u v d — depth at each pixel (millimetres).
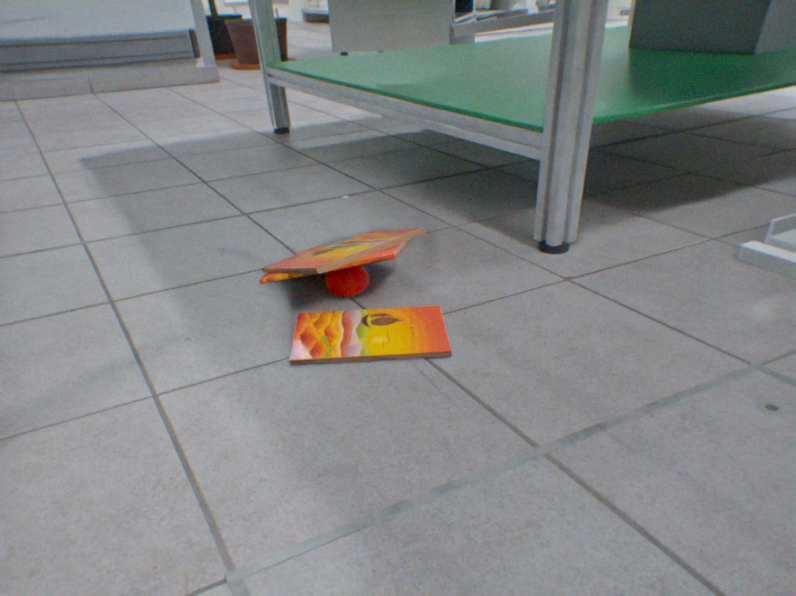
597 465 614
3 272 1104
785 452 622
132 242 1210
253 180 1561
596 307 898
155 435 685
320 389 746
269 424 691
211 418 706
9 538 569
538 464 619
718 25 1577
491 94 1261
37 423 714
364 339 824
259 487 607
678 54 1626
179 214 1348
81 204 1437
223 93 2801
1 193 1537
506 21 3056
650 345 803
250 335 869
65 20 2754
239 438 673
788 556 518
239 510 582
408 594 497
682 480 593
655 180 1413
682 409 685
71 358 837
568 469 611
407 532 550
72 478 632
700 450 628
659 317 865
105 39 2822
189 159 1772
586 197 1329
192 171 1661
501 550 530
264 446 659
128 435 687
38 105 2673
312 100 2557
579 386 730
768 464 608
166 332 888
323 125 2116
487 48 1990
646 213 1226
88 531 570
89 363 824
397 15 3158
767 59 1452
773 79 1228
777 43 1546
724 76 1295
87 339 880
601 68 1491
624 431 657
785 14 1510
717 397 702
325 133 2005
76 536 566
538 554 525
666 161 1537
